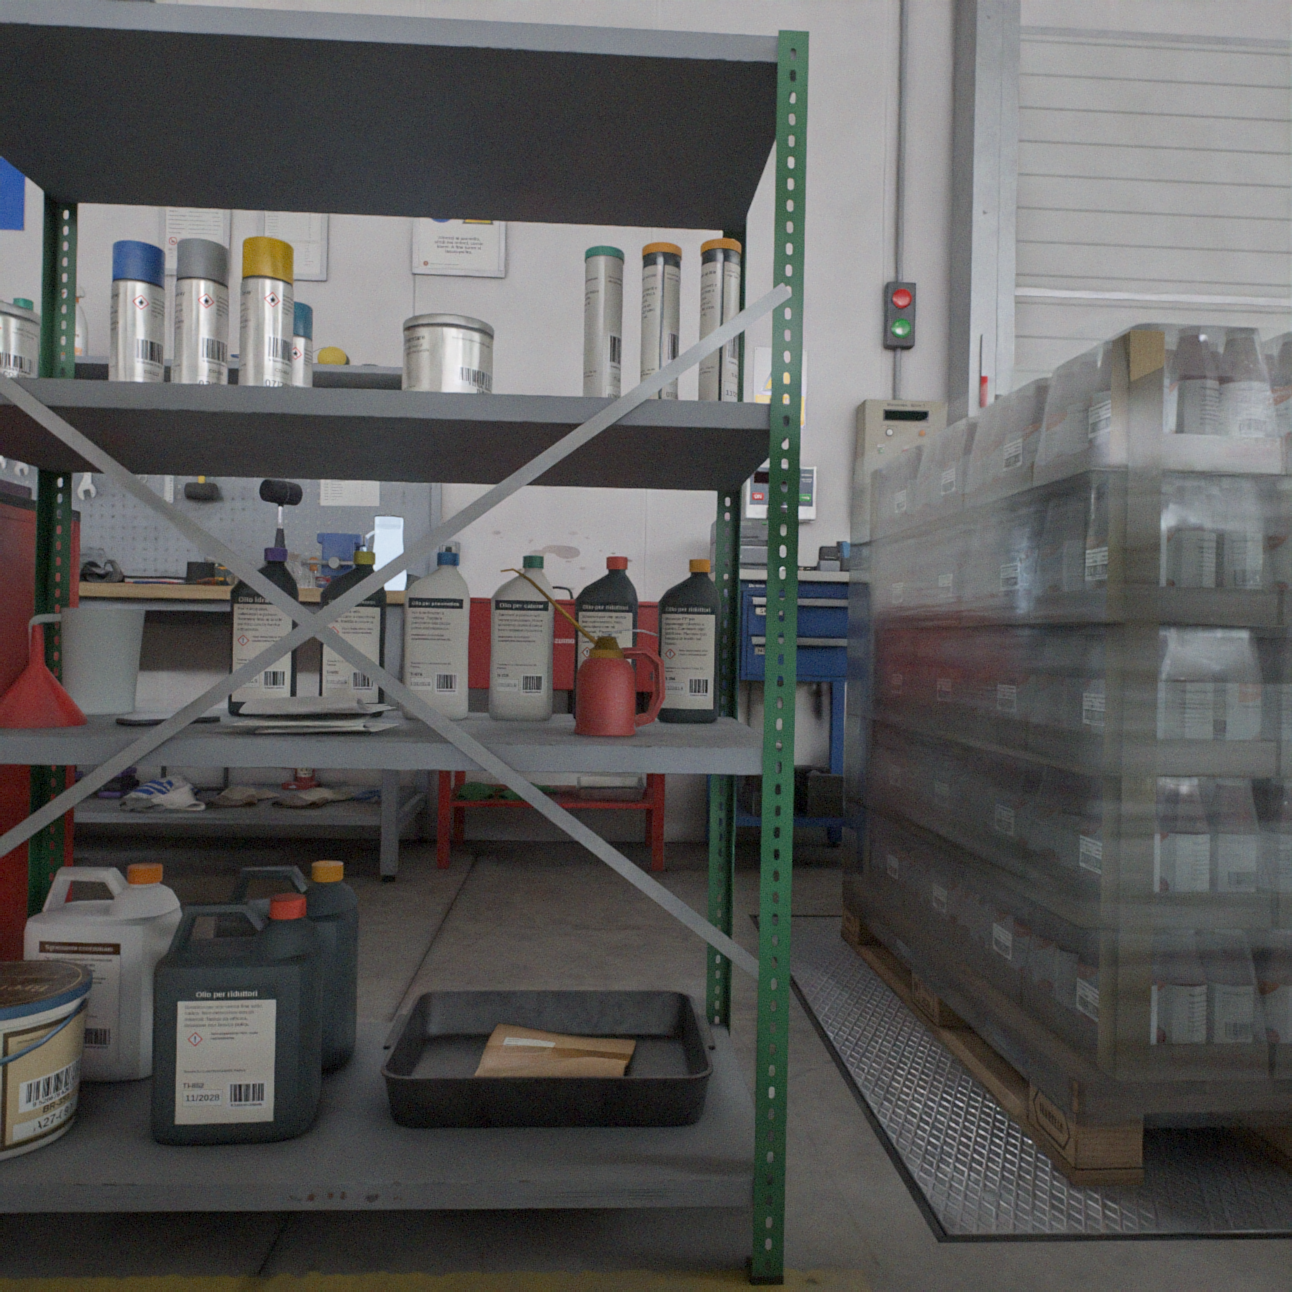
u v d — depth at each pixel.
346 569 2.993
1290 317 3.828
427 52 1.185
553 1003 1.605
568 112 1.312
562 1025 1.601
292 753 1.160
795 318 1.187
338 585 1.498
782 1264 1.186
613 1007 1.609
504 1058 1.481
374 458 1.436
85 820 3.048
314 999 1.288
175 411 1.158
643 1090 1.299
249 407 1.158
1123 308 3.794
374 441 1.311
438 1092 1.286
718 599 1.536
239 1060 1.238
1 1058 1.183
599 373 1.340
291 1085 1.252
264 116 1.339
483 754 1.169
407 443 1.319
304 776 3.589
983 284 3.661
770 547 1.185
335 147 1.420
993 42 3.664
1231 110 3.878
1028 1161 1.486
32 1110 1.210
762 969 1.184
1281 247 3.888
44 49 1.195
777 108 1.186
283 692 1.486
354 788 3.638
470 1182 1.171
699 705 1.522
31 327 1.281
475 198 1.574
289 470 1.556
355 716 1.320
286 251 1.269
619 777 3.677
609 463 1.436
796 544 1.187
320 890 1.476
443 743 1.170
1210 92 3.874
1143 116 3.860
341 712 1.245
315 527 3.713
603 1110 1.301
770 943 1.185
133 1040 1.406
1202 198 3.872
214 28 1.156
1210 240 3.873
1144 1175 1.454
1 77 1.258
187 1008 1.231
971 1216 1.339
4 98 1.307
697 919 1.182
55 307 1.626
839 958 2.435
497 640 1.513
